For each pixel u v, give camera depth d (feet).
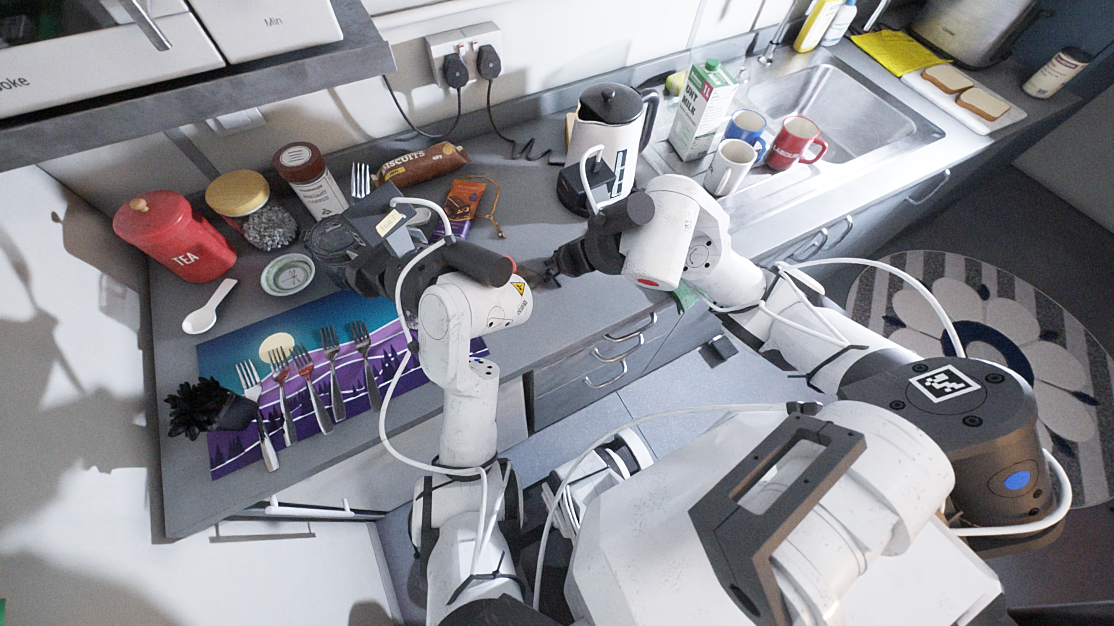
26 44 1.029
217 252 2.425
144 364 2.248
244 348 2.281
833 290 6.191
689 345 4.932
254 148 2.561
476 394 1.451
